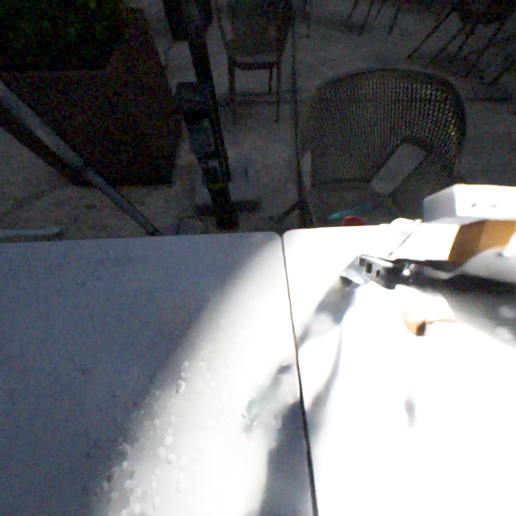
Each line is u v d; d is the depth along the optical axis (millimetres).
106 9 814
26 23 763
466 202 131
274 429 270
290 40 2439
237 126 1717
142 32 1089
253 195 1229
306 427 275
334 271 368
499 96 1916
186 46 2369
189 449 261
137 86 1011
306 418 276
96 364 303
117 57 863
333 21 2689
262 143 1622
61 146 477
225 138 1649
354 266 285
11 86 381
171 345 315
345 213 724
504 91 1953
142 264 374
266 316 334
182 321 330
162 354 309
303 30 2564
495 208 131
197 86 582
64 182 1439
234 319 332
